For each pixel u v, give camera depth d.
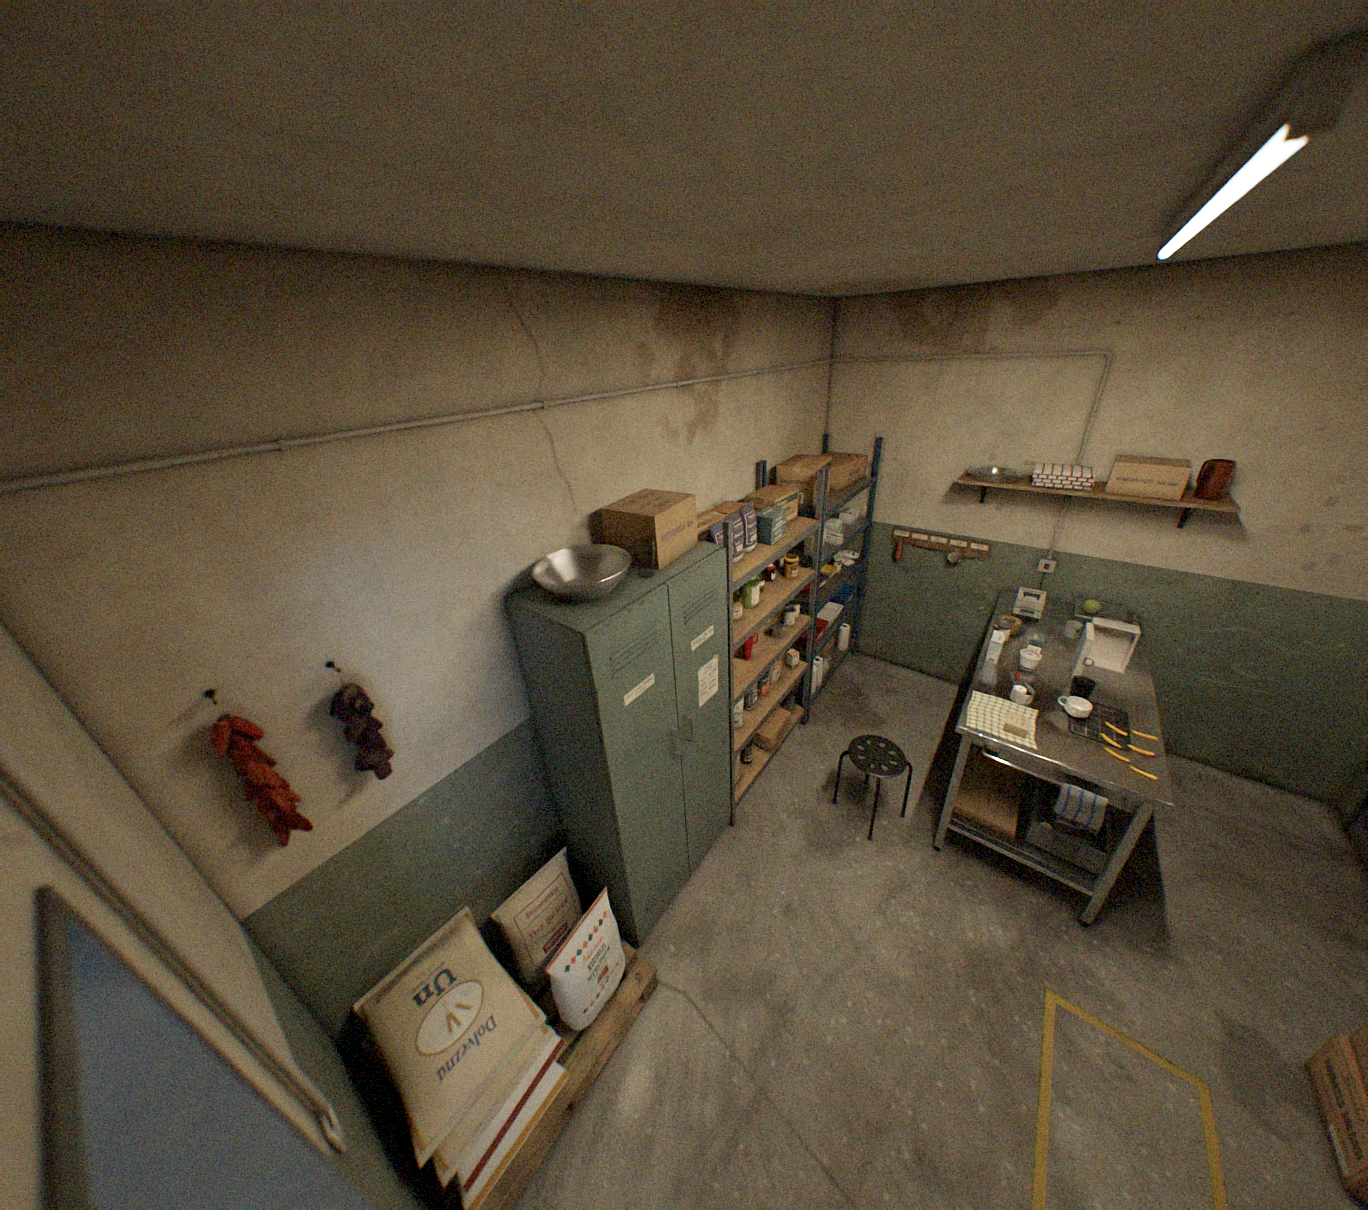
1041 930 2.234
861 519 3.662
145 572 0.989
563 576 1.776
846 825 2.765
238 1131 0.673
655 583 1.728
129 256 0.883
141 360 0.922
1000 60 0.475
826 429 3.688
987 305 2.824
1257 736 2.805
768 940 2.256
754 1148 1.677
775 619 3.095
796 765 3.172
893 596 3.863
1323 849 2.500
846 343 3.372
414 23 0.374
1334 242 1.961
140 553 0.978
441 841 1.720
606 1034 1.882
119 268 0.877
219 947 0.971
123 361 0.905
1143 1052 1.844
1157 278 2.384
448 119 0.528
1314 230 1.628
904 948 2.198
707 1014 2.019
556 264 1.437
